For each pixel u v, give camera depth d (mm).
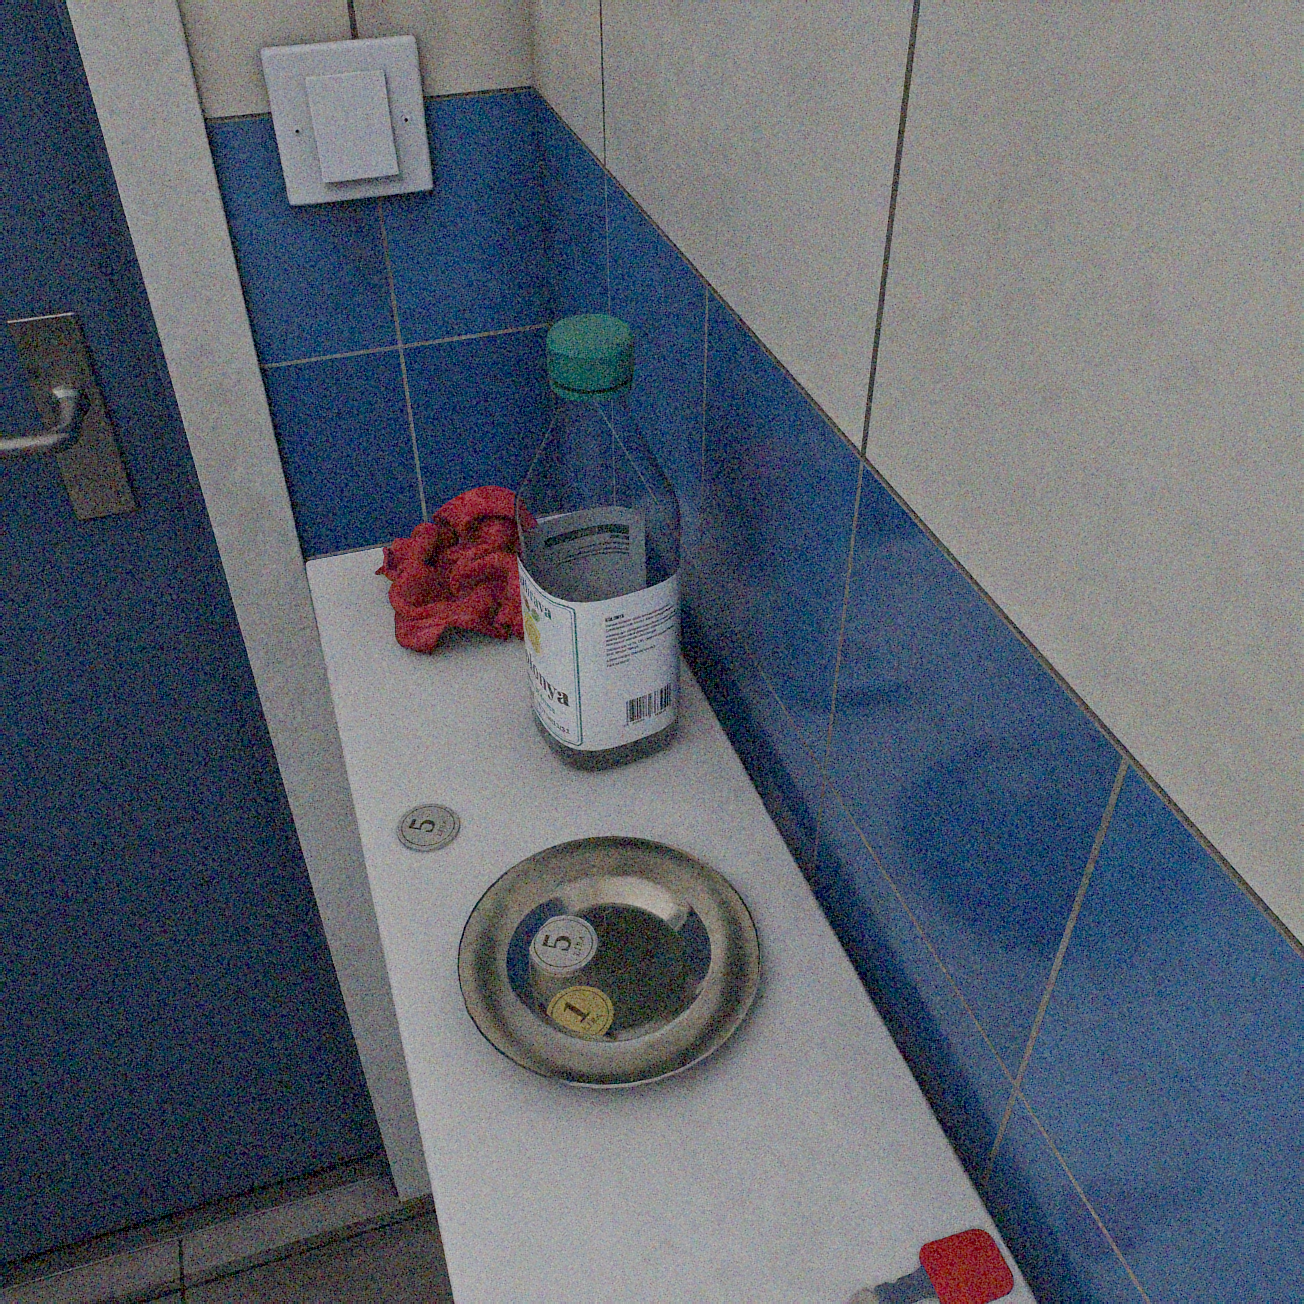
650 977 494
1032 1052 390
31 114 722
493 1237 420
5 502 860
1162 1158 331
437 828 558
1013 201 306
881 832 470
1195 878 293
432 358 831
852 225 390
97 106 673
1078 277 288
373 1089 1302
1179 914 302
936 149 335
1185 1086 314
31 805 1024
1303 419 233
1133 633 296
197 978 1212
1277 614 250
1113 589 300
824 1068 467
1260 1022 281
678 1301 403
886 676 436
